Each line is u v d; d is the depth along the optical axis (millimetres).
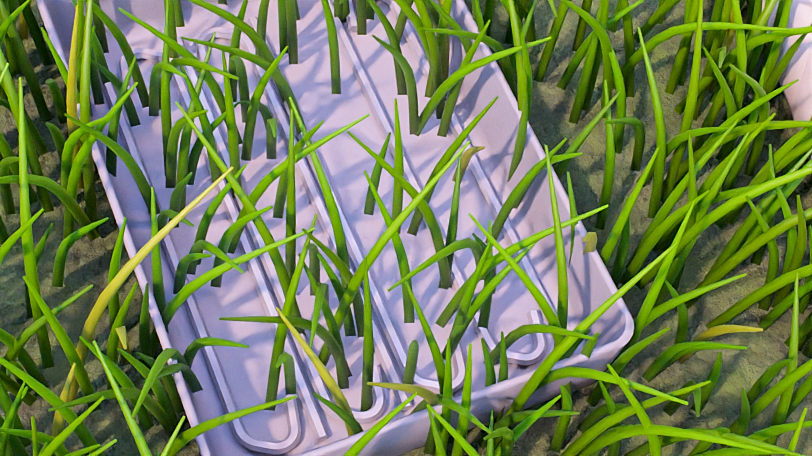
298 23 575
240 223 460
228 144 505
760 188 477
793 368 467
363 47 571
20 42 518
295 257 495
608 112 506
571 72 565
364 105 558
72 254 519
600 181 554
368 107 557
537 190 519
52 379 495
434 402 458
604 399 509
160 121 546
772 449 428
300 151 474
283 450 481
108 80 546
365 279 445
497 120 536
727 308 531
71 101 494
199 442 446
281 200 517
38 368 477
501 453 469
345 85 562
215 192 532
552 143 561
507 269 471
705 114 574
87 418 489
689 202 471
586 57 539
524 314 518
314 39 571
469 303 478
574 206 494
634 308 528
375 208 535
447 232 499
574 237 500
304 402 490
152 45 563
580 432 502
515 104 520
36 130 523
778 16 544
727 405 512
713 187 492
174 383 468
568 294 518
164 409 470
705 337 493
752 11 574
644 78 581
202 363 498
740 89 531
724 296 534
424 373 503
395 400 497
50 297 510
